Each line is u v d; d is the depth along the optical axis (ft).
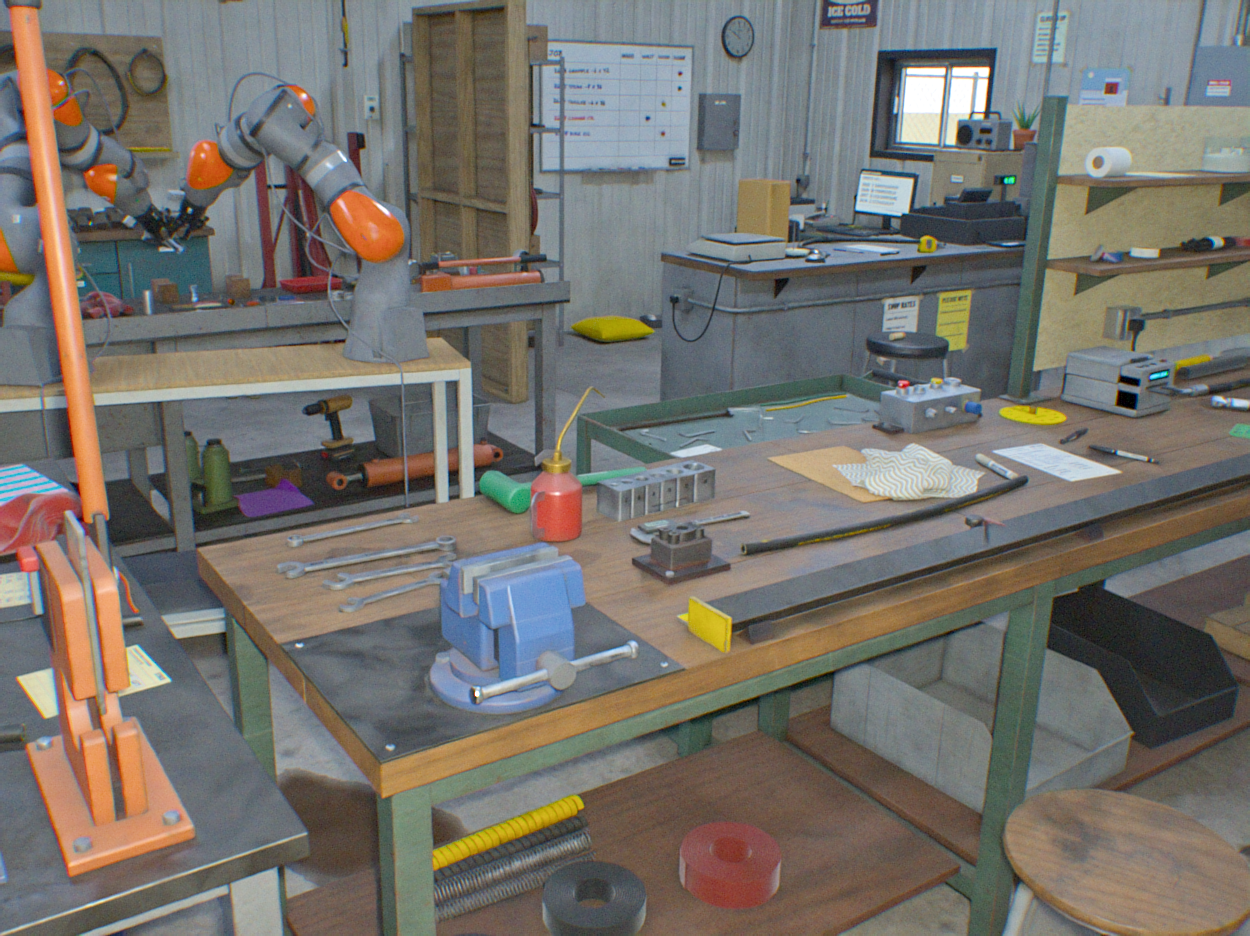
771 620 5.410
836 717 8.832
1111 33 21.391
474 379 16.504
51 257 3.843
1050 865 5.242
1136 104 21.204
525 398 20.769
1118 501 6.940
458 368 11.194
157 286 13.825
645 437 9.488
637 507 6.747
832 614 5.549
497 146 20.238
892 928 7.838
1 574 5.952
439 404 12.394
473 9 19.737
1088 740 8.616
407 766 4.325
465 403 11.320
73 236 10.136
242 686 6.245
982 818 7.122
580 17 25.038
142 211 11.809
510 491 6.710
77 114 10.581
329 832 8.728
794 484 7.384
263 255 21.143
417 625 5.322
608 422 9.752
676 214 27.787
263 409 20.002
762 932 6.717
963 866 7.432
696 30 26.759
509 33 18.782
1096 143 9.360
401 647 5.111
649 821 7.716
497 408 20.351
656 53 26.260
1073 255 9.576
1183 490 7.259
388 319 11.082
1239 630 10.158
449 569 4.873
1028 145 18.978
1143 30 20.879
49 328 10.107
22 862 3.785
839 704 8.782
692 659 5.083
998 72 23.538
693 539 5.990
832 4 26.922
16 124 10.176
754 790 8.082
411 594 5.677
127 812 3.931
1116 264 9.175
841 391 11.080
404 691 4.740
